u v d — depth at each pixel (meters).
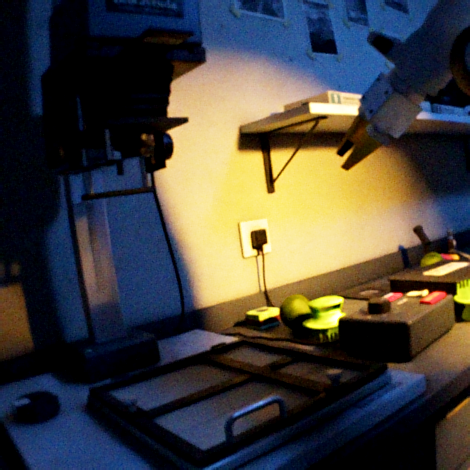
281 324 1.081
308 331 0.928
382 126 0.704
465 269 1.072
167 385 0.654
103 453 0.491
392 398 0.566
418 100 0.683
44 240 0.841
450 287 0.972
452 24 0.599
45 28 0.828
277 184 1.231
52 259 0.851
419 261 1.630
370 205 1.480
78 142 0.624
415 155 1.659
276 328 1.053
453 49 0.551
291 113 1.019
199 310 1.052
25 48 0.804
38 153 0.832
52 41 0.592
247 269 1.163
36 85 0.824
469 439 0.736
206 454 0.427
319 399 0.528
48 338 0.839
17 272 0.804
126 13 0.536
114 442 0.518
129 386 0.662
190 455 0.428
